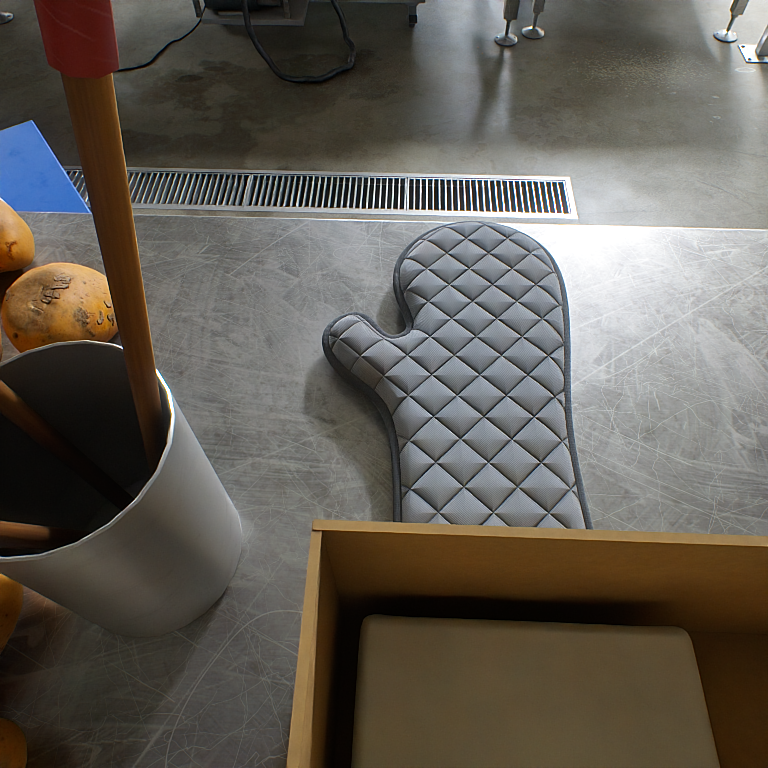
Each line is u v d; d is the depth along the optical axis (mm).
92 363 298
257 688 340
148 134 2074
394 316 484
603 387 447
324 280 506
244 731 329
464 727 267
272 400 442
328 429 429
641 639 286
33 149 791
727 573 259
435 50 2352
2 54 2350
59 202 735
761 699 331
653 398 442
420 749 262
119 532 243
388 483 407
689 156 1997
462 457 387
